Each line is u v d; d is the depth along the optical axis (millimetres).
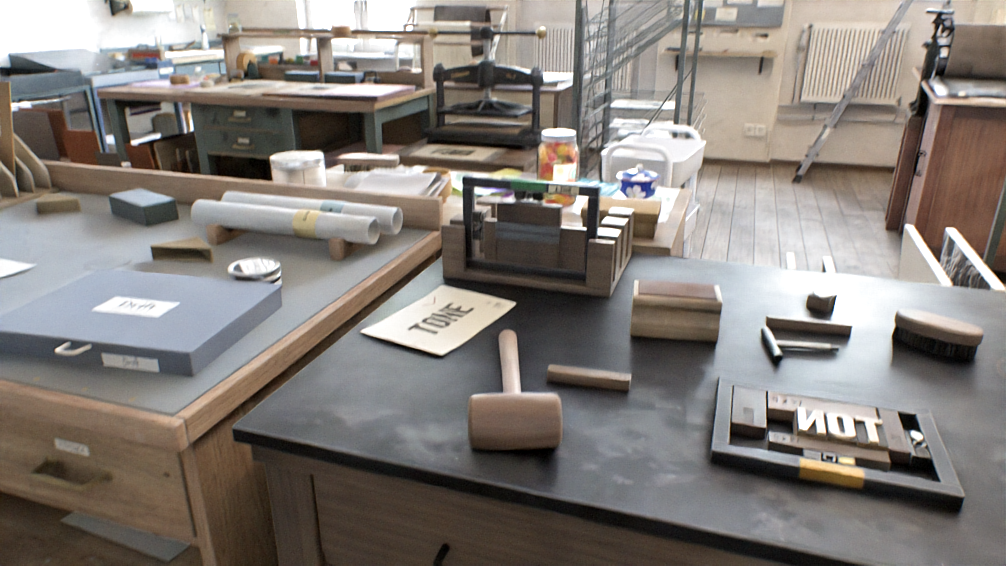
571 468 743
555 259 1195
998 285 1323
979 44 4025
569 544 745
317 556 879
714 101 6067
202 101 3633
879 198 5187
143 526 977
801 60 5867
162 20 6540
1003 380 914
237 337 1015
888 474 708
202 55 6096
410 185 1578
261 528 1044
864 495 702
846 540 644
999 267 3603
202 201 1439
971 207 3574
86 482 973
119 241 1438
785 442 759
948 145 3527
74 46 5712
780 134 6121
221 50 6763
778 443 759
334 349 995
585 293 1176
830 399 840
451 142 3704
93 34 5876
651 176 1667
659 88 6174
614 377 888
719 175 5880
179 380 914
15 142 1768
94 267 1298
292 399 871
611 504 690
